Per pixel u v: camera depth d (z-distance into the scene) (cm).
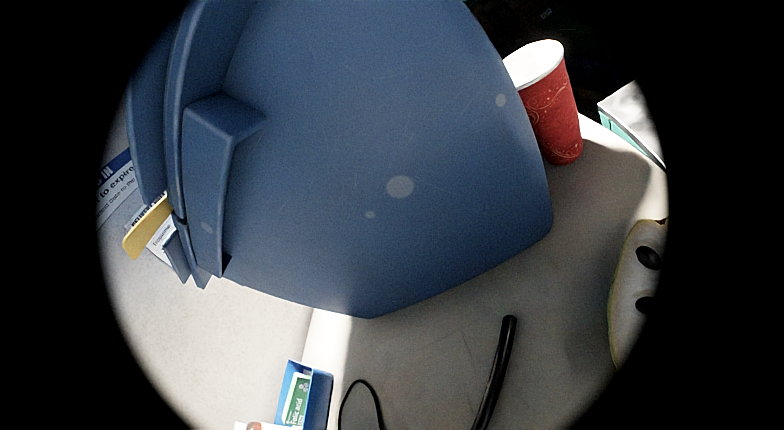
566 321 8.7
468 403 10.4
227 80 5.1
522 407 7.2
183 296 27.6
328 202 10.0
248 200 9.7
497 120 6.8
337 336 32.1
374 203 10.1
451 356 14.7
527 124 7.2
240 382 25.9
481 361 12.3
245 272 16.5
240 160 7.8
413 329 20.4
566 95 9.1
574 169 13.0
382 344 22.6
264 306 41.1
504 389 9.2
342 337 30.7
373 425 14.7
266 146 7.5
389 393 16.7
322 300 20.8
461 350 14.4
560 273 10.9
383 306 22.2
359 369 22.7
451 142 7.7
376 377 19.6
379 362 20.9
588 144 12.1
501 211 10.8
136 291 18.7
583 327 7.4
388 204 10.2
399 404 14.8
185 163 5.2
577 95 83.9
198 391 18.1
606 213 9.1
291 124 6.9
